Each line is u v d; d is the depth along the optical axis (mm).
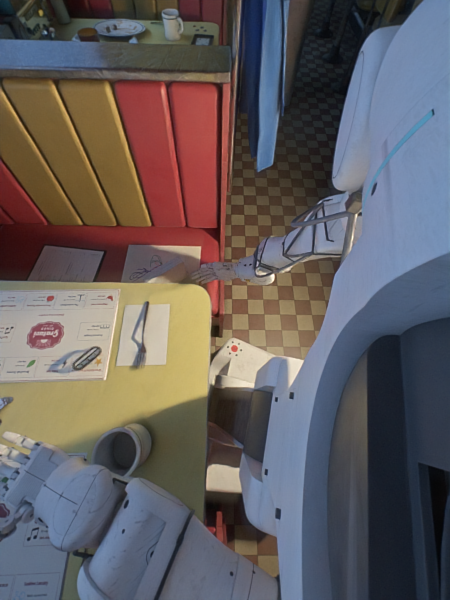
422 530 65
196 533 254
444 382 69
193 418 539
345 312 99
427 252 56
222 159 775
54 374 573
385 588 64
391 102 98
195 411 545
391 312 80
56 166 814
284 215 1765
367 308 82
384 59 125
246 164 1986
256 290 1507
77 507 268
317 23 3129
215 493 1081
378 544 68
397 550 67
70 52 614
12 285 668
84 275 1005
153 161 798
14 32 1077
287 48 1904
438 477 88
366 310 83
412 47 96
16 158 792
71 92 643
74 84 633
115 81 639
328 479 105
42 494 299
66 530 255
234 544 1011
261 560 992
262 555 998
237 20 549
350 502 82
